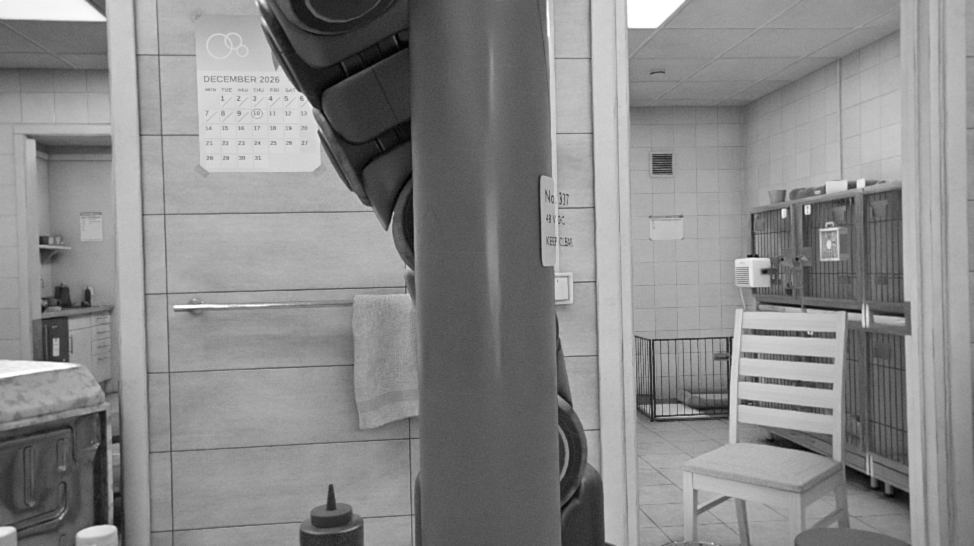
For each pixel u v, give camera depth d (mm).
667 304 6454
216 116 1886
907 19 2154
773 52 4879
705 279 6488
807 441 4236
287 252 1907
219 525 1895
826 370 2806
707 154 6483
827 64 5244
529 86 255
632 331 2132
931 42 2087
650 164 6408
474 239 250
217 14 1884
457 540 253
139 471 1862
